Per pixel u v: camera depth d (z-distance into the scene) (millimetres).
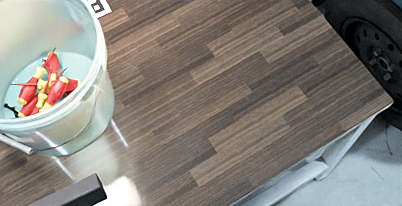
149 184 1124
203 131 1169
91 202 632
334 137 1155
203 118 1182
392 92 1727
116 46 1263
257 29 1271
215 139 1161
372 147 1877
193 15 1292
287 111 1183
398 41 1464
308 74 1219
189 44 1260
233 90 1208
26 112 1161
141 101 1203
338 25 1766
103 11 1304
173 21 1287
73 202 619
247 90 1207
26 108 1160
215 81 1218
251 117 1180
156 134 1170
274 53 1243
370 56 1745
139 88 1217
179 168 1137
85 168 1143
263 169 1131
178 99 1203
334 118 1173
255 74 1223
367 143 1884
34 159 1154
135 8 1305
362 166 1851
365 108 1181
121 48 1261
